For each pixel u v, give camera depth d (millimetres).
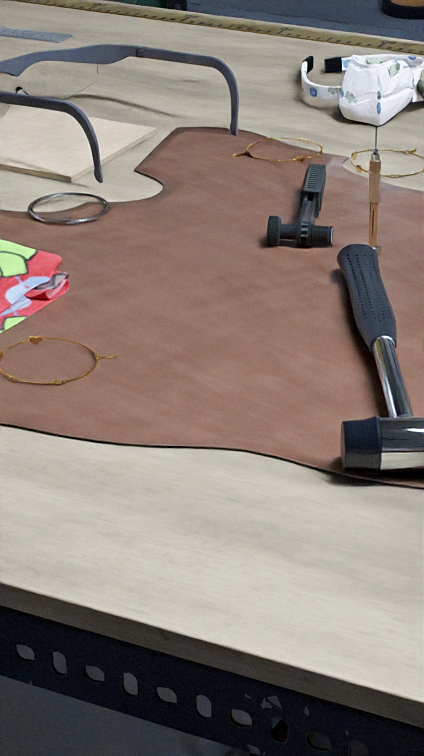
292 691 831
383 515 939
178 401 1050
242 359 1098
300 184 1364
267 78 1609
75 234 1279
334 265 1226
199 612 861
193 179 1375
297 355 1103
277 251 1249
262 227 1288
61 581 886
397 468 961
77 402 1049
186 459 993
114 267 1226
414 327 1137
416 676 814
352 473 973
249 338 1125
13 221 1301
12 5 1832
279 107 1536
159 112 1526
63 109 1352
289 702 833
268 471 981
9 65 1484
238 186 1362
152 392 1060
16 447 1007
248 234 1277
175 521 935
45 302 1171
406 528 928
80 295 1185
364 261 1181
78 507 948
